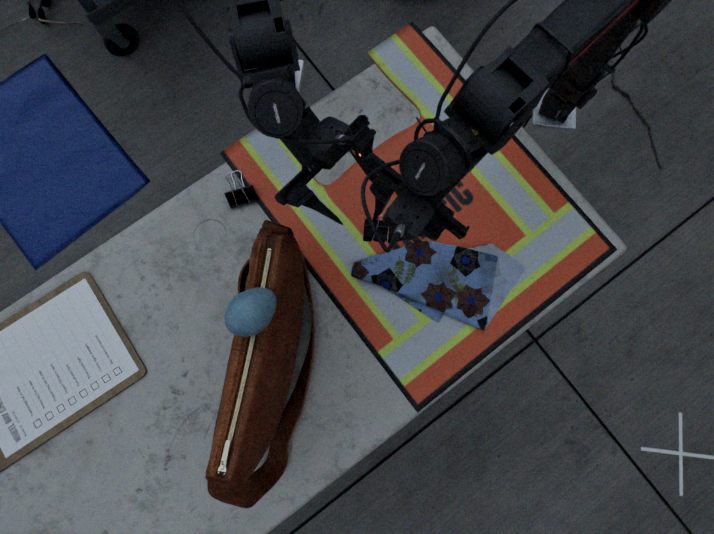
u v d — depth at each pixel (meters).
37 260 1.638
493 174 0.921
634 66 1.800
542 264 0.887
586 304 1.621
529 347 1.592
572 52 0.488
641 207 1.690
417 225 0.565
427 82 0.959
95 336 0.855
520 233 0.898
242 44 0.555
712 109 1.767
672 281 1.639
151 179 1.700
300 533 1.476
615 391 1.565
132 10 1.835
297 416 0.811
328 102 0.952
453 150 0.513
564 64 0.500
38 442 0.820
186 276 0.881
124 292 0.875
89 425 0.829
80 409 0.831
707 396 1.564
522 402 1.557
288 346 0.741
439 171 0.509
